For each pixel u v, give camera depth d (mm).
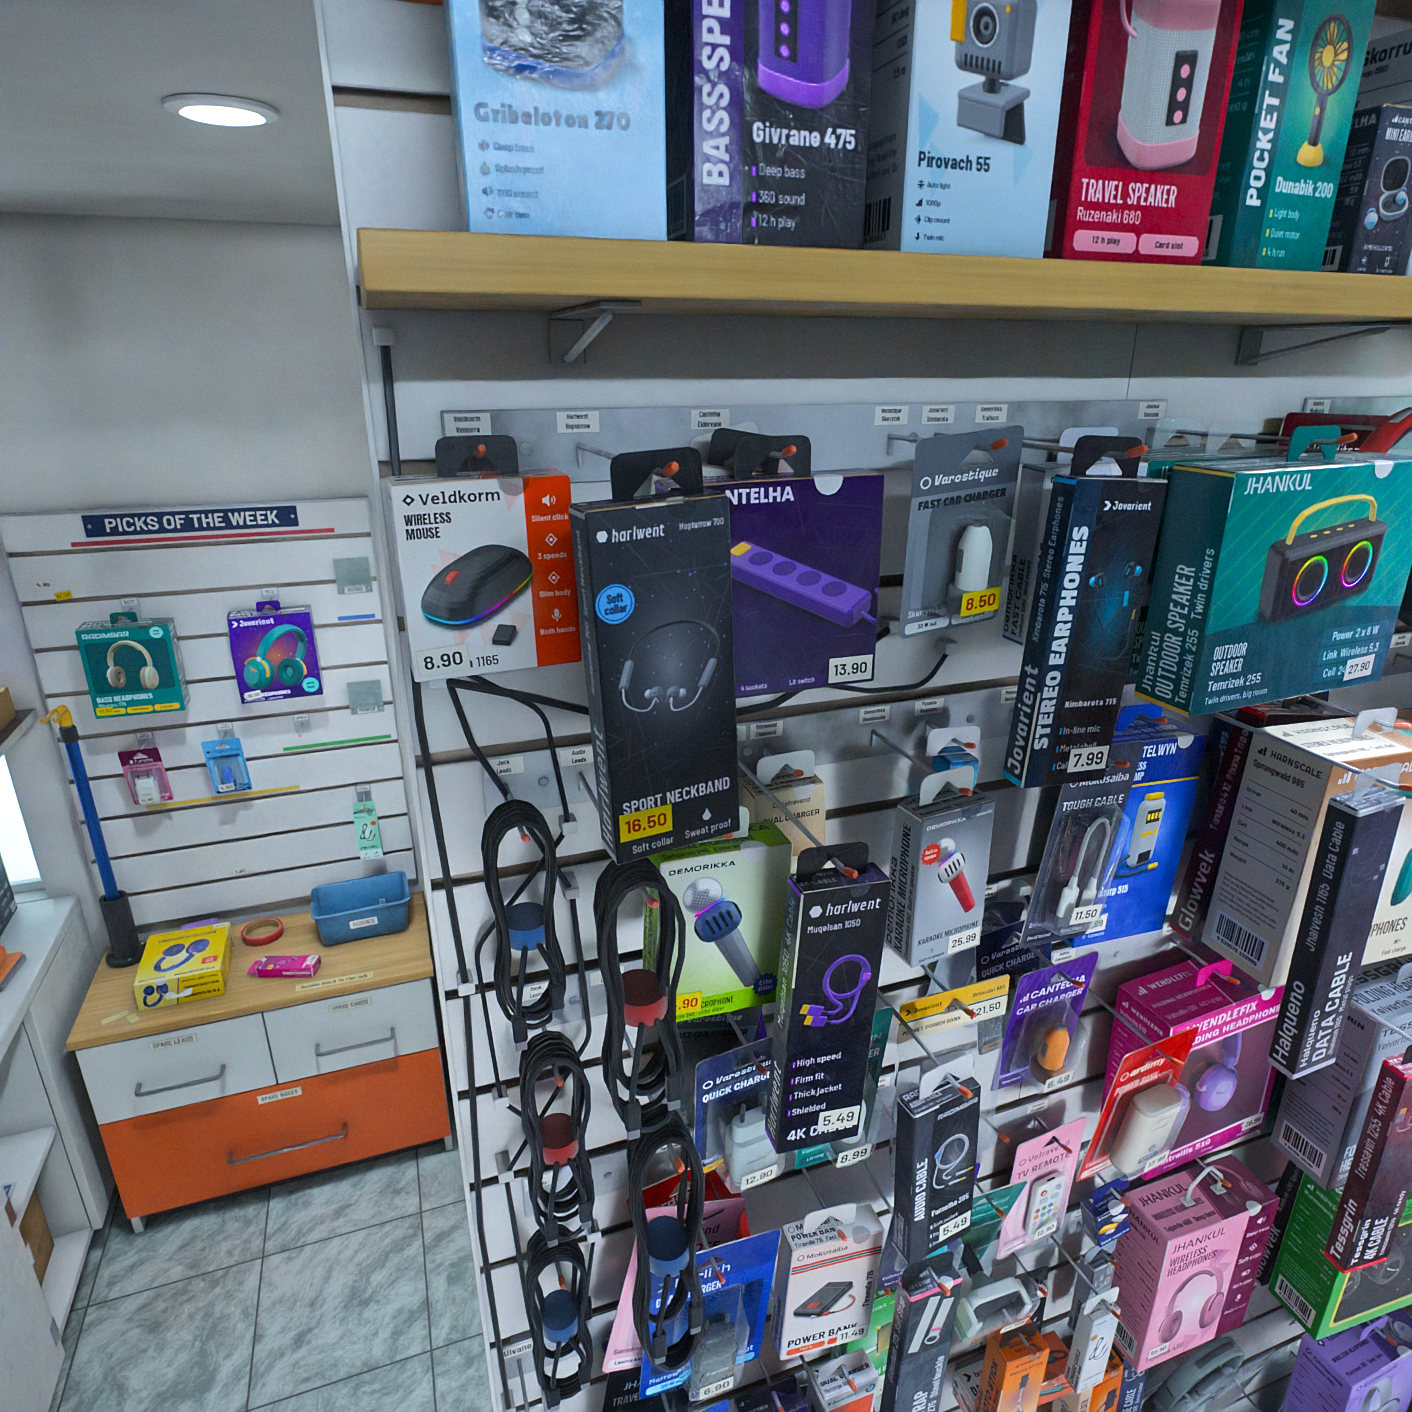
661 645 458
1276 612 626
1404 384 840
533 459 593
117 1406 1705
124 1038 1862
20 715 1887
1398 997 917
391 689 2156
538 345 573
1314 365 795
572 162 416
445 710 631
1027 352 694
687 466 447
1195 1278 1071
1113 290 519
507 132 405
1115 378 729
